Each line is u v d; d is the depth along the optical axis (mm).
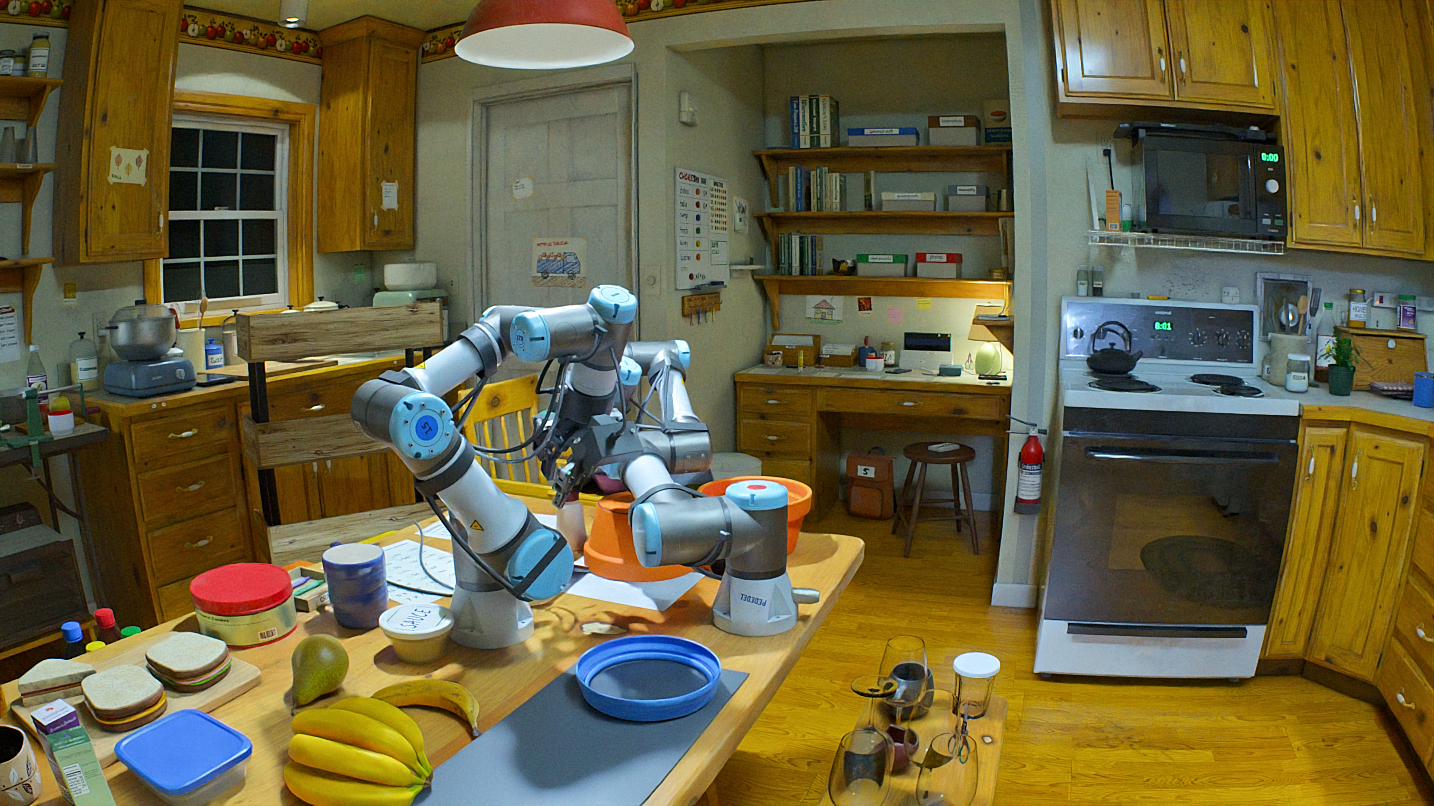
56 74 2131
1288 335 2149
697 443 1355
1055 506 2237
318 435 2351
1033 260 2726
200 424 2352
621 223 3431
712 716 910
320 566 1355
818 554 1470
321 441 2359
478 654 1063
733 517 1126
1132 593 2102
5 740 563
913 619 2837
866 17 2841
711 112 3642
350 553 1132
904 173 4070
